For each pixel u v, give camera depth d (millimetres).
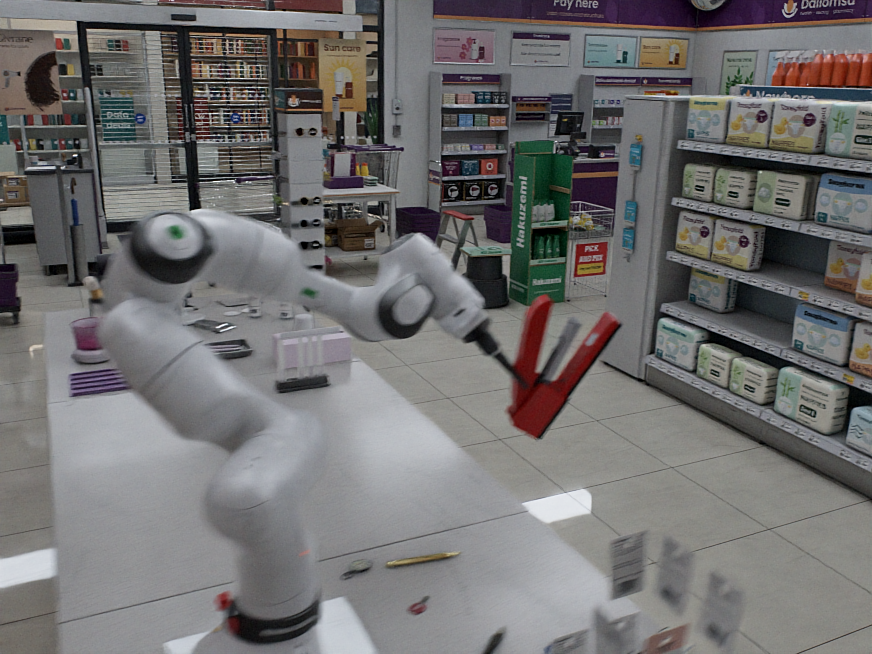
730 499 3612
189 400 1044
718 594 852
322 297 1370
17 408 4440
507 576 1468
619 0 11219
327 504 1701
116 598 1388
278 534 1036
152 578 1444
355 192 7105
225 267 1186
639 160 4715
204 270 1171
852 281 3815
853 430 3658
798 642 2702
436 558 1509
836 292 3876
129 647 1271
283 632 1113
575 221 6820
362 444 1978
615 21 11282
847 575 3072
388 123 10298
